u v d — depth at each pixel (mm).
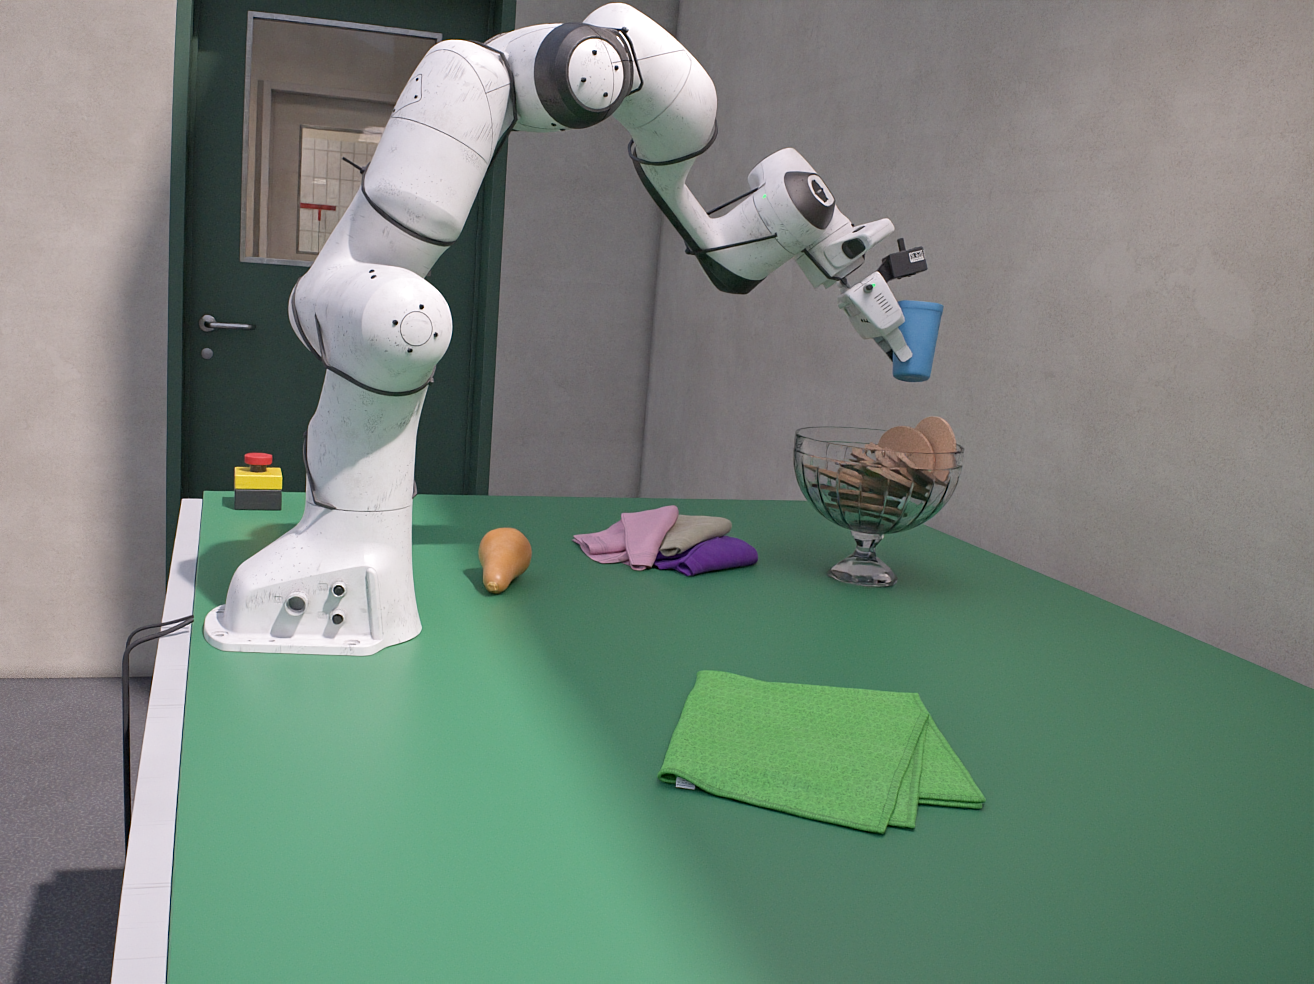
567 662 1254
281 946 710
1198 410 1628
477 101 1214
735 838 896
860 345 2540
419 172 1199
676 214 1499
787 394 2880
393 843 846
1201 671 1405
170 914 785
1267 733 1209
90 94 3261
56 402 3397
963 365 2172
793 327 2856
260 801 892
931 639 1446
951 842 919
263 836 840
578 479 3901
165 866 793
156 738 993
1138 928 808
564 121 1252
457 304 3826
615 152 3722
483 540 1537
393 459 1237
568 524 1910
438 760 989
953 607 1601
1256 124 1527
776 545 1882
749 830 911
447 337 1179
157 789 902
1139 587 1731
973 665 1359
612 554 1721
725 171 3293
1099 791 1036
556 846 861
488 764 989
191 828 842
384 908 762
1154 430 1709
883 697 1208
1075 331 1878
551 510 2006
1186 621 1641
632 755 1031
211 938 711
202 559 1534
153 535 3549
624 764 1011
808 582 1668
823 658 1338
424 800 916
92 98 3265
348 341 1159
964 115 2184
